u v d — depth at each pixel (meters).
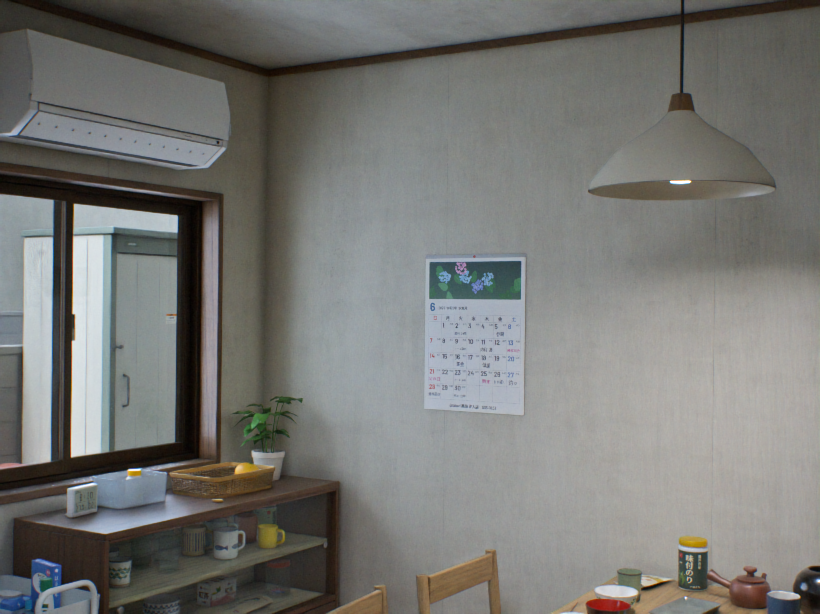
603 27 3.411
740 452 3.195
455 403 3.693
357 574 3.904
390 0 3.174
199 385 3.930
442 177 3.727
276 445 4.100
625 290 3.382
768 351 3.154
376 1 3.186
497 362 3.610
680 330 3.290
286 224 4.079
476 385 3.651
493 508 3.619
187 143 3.455
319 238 3.999
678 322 3.294
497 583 3.151
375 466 3.866
